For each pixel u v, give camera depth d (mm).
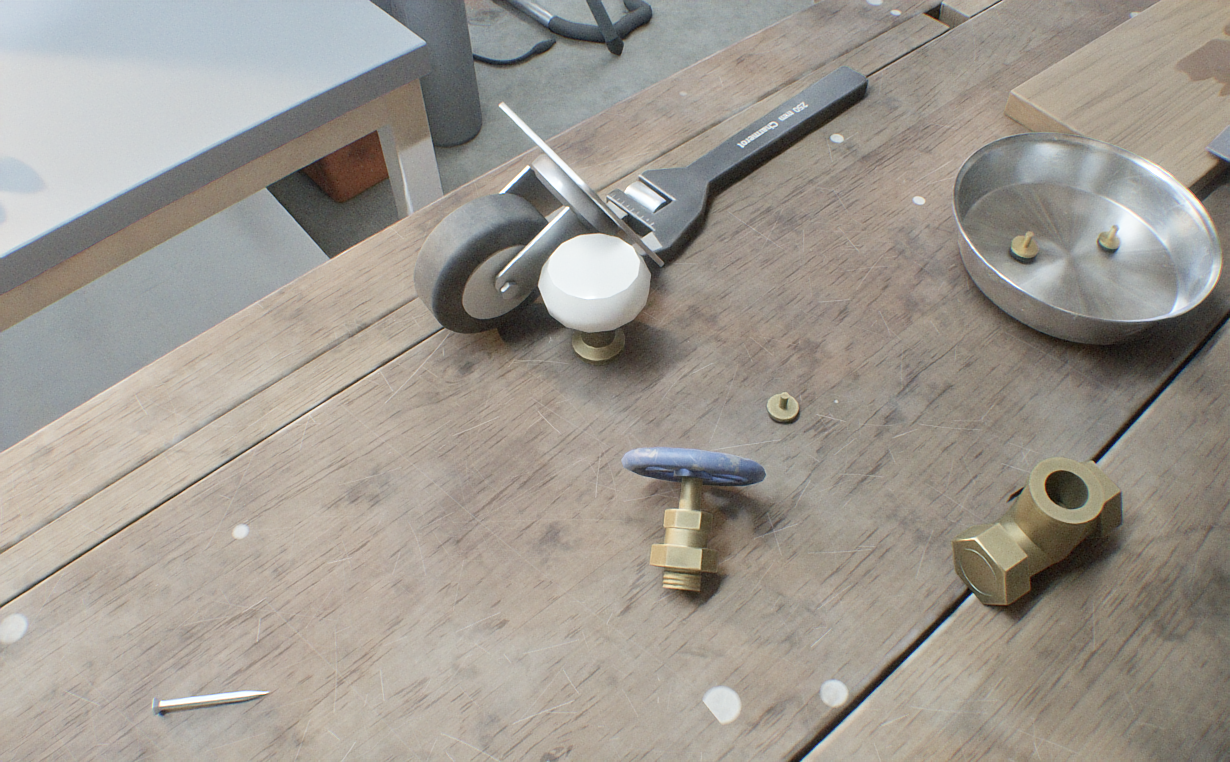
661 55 2177
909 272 532
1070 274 512
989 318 510
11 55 913
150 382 499
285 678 398
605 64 2161
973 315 511
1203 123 582
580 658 401
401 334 515
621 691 392
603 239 468
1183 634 395
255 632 411
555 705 389
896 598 413
